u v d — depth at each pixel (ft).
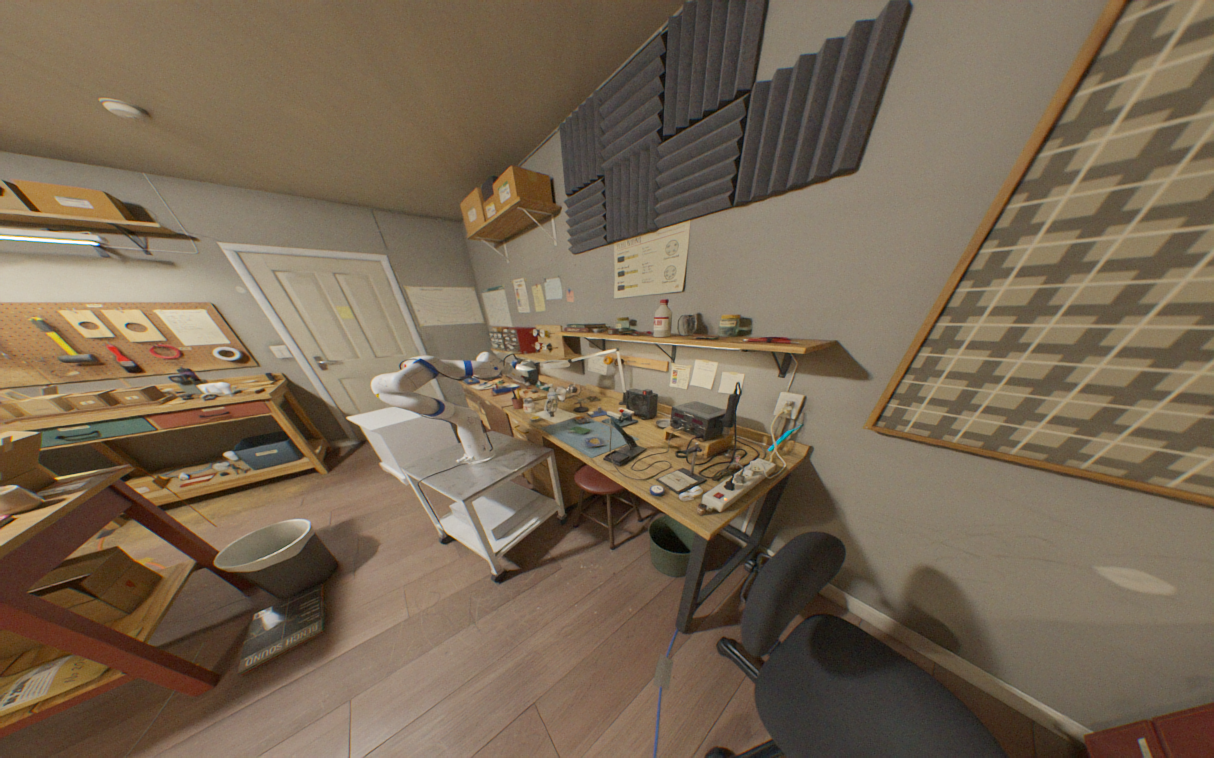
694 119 2.777
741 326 3.291
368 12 2.567
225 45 2.835
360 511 5.729
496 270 7.653
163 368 6.095
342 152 4.701
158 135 4.152
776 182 2.472
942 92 1.788
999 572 2.436
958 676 2.942
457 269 8.663
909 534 2.826
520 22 2.692
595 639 3.367
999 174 1.749
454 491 3.328
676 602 3.767
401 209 7.236
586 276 4.995
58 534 2.457
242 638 3.484
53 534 2.427
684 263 3.510
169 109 3.656
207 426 6.867
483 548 3.705
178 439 6.674
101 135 4.117
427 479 3.590
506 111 3.862
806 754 1.718
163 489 5.815
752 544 4.105
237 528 5.350
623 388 5.073
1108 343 1.591
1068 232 1.560
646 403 4.306
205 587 4.172
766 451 3.371
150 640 3.491
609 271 4.533
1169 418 1.548
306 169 5.198
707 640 3.326
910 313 2.251
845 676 2.055
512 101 3.685
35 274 4.941
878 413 2.471
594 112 3.515
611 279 4.567
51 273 5.020
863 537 3.165
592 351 5.727
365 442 8.929
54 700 2.353
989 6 1.583
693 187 3.048
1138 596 1.954
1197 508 1.682
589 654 3.222
